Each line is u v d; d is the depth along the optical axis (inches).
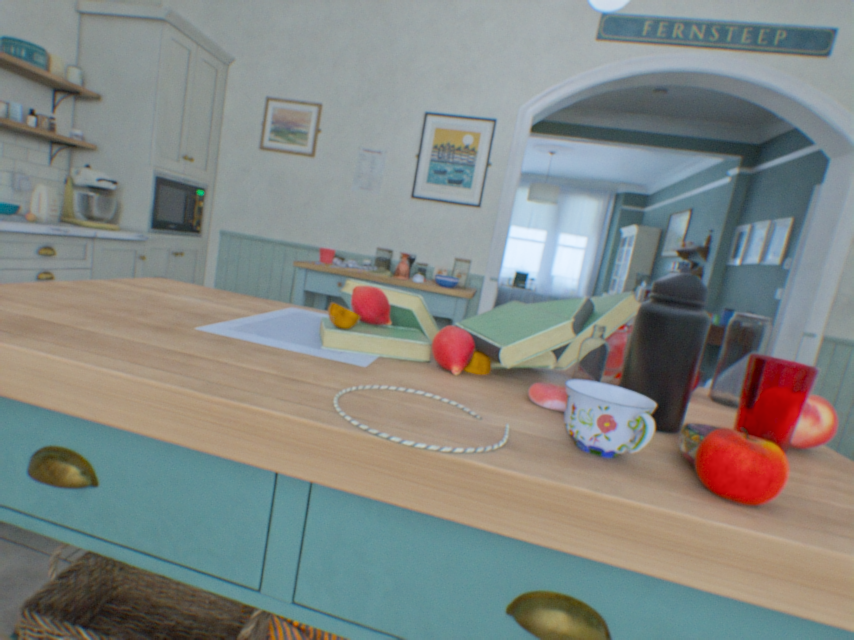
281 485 22.82
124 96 123.42
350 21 137.22
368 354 34.53
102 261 114.72
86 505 25.47
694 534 17.76
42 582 57.65
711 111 199.63
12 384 23.93
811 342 120.55
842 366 119.92
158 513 24.52
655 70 121.99
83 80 125.49
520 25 127.77
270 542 23.28
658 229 317.78
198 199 141.72
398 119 137.24
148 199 125.10
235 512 23.53
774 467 18.65
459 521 19.68
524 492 18.96
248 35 144.13
